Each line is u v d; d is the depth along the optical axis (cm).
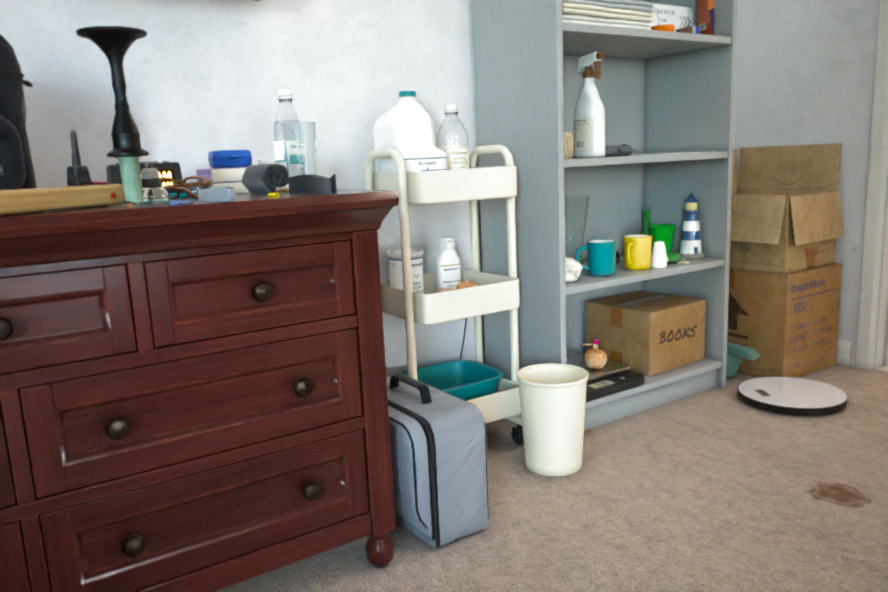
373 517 136.2
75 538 107.9
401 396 157.3
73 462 106.3
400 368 208.3
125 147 106.8
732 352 239.6
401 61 195.3
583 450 191.3
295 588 134.7
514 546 145.8
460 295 174.0
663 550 141.9
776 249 232.9
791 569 133.7
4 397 100.0
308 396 126.8
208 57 167.4
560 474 176.1
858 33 236.8
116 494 110.4
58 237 98.9
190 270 111.9
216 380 116.9
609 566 137.3
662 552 141.2
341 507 132.7
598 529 150.9
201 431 116.4
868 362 248.0
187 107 166.3
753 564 135.8
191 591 118.7
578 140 201.0
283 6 175.5
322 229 122.0
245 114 173.9
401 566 140.4
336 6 183.0
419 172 163.7
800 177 254.4
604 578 133.5
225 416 118.9
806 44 251.3
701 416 211.7
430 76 200.9
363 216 125.0
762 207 233.4
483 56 202.1
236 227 112.9
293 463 126.1
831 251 246.9
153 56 160.9
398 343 206.8
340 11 183.8
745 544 142.8
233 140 173.2
